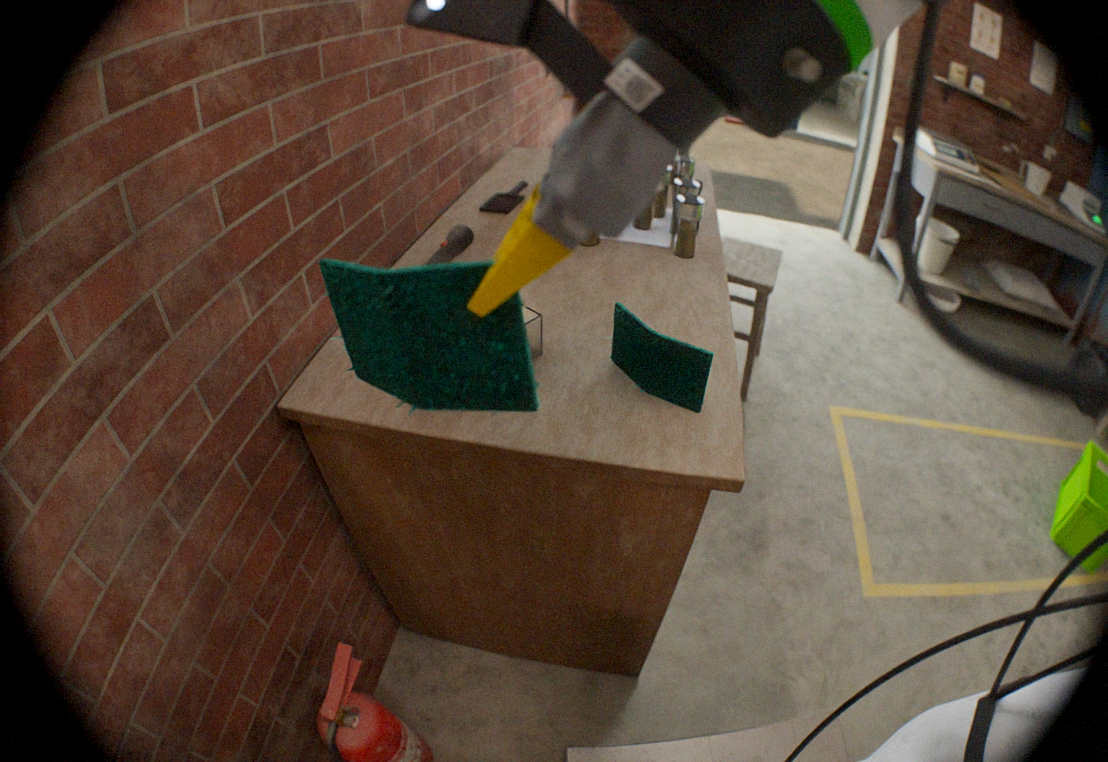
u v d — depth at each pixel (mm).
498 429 621
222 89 426
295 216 633
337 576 863
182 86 365
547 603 885
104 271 337
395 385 327
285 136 565
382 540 858
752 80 161
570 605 874
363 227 821
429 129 982
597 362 718
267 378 634
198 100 396
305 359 720
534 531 737
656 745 503
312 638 771
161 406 442
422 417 634
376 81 741
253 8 416
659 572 752
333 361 717
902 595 1181
